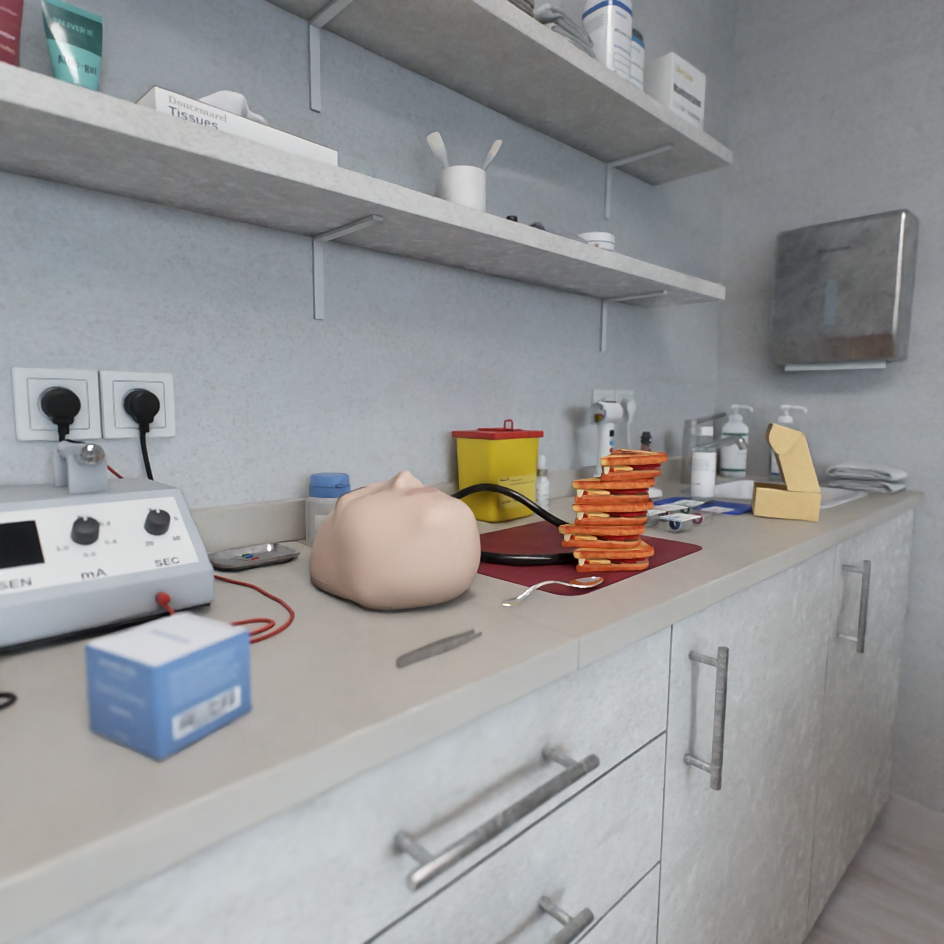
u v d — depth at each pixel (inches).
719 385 73.53
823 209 64.27
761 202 68.66
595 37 45.54
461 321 44.87
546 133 48.98
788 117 66.07
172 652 14.31
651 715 26.33
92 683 14.73
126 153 24.12
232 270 33.18
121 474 30.32
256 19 32.91
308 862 14.99
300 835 14.76
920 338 59.07
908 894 55.21
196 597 22.89
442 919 18.44
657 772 27.16
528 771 20.72
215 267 32.56
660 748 27.16
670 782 28.13
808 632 40.01
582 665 21.63
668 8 59.92
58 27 25.26
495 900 20.10
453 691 17.37
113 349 29.61
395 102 39.37
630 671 24.80
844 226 58.58
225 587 26.83
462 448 42.60
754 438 71.00
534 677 19.80
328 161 31.02
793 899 42.82
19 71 20.11
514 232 36.65
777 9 66.11
